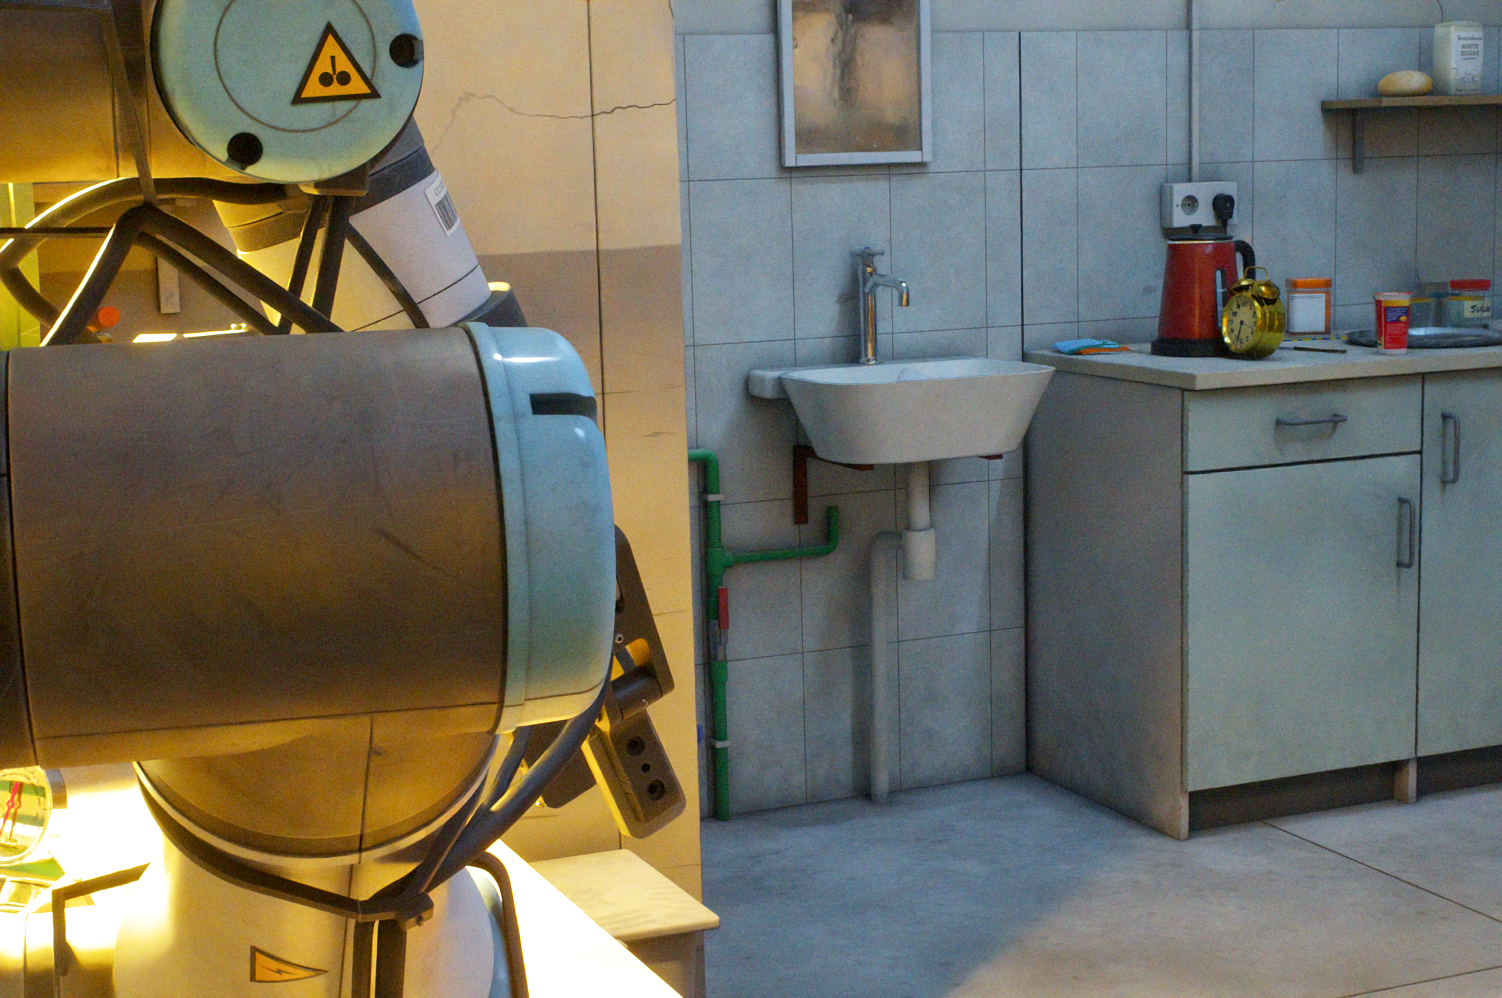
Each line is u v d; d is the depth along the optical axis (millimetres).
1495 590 4335
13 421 382
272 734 404
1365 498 4193
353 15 549
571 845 2682
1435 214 4837
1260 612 4142
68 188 2216
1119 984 3468
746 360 4298
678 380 2651
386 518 389
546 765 523
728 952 3658
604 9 2557
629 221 2602
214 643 385
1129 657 4271
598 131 2574
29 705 390
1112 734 4351
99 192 629
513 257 2558
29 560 375
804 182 4292
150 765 444
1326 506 4163
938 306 4432
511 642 398
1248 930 3688
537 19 2530
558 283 2581
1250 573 4122
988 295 4469
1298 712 4204
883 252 4319
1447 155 4828
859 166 4329
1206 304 4269
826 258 4330
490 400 399
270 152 551
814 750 4466
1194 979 3480
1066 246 4519
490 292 696
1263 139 4653
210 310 2442
